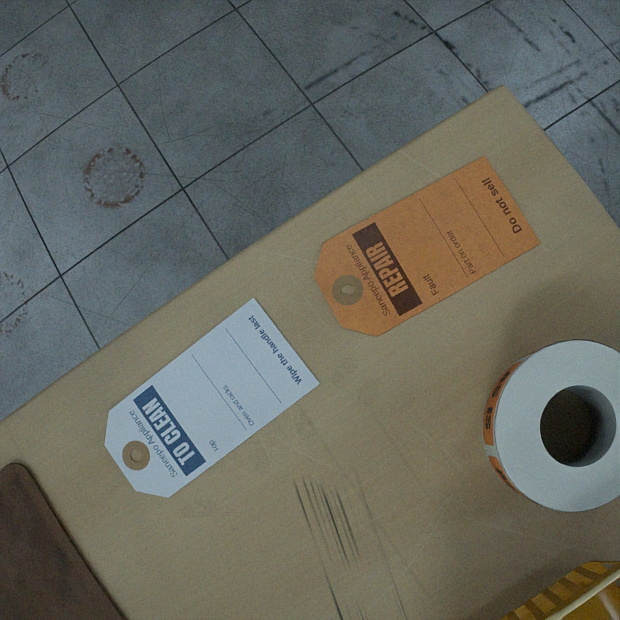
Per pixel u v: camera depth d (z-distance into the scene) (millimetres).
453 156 361
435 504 328
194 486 342
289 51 1379
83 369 360
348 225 360
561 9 1338
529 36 1332
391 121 1325
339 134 1331
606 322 336
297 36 1384
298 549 331
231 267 362
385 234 356
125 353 360
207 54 1399
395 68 1347
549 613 242
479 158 359
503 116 362
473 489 328
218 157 1348
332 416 342
